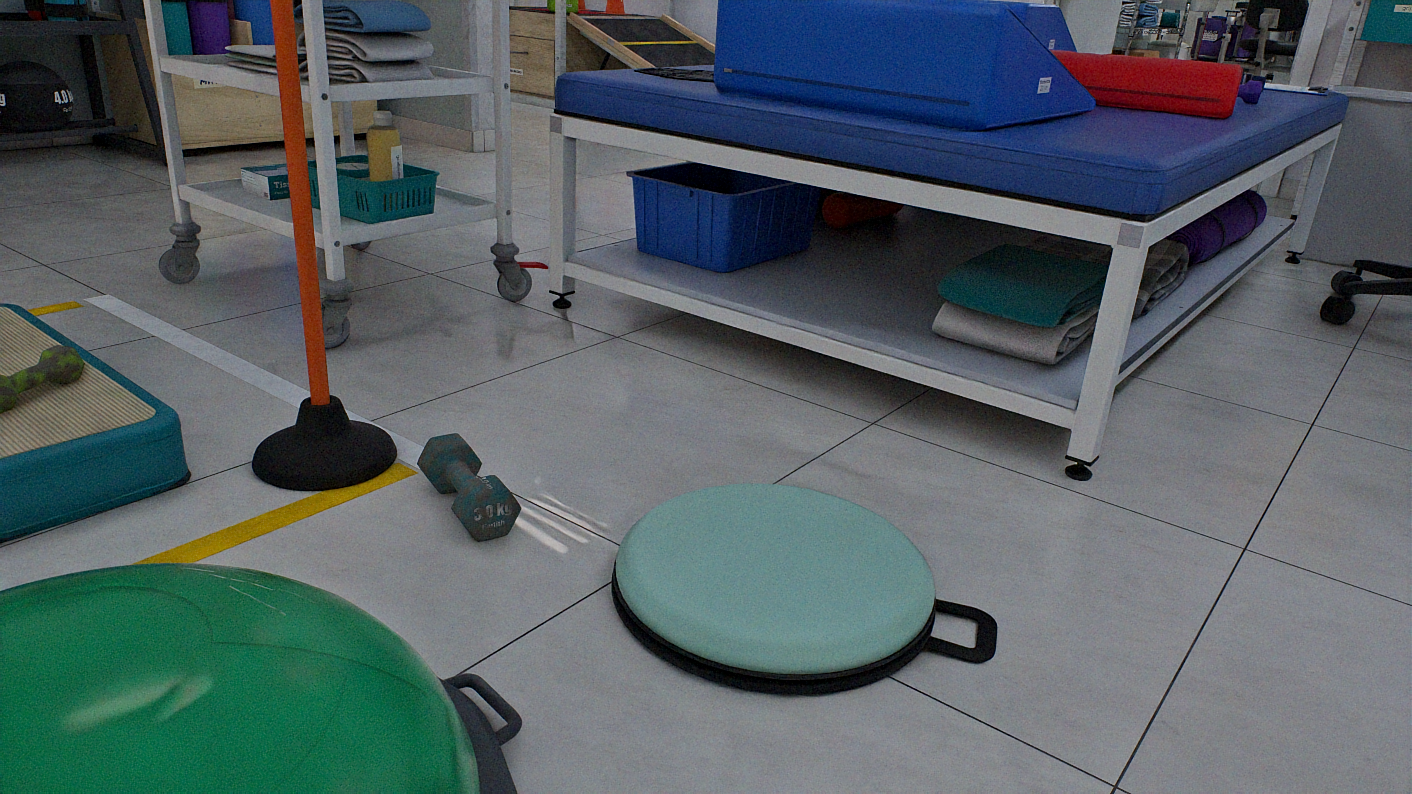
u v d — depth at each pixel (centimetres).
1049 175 148.3
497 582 123.4
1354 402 199.5
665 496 146.2
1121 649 118.9
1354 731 107.9
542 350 197.5
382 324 205.4
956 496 151.9
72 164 325.2
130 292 213.7
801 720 104.0
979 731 104.2
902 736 102.7
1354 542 146.6
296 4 392.6
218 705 68.7
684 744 99.7
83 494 129.9
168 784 63.1
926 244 245.6
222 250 246.7
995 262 186.6
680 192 207.2
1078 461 158.3
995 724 105.3
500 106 205.7
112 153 345.1
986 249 244.7
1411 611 130.5
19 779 61.2
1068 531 144.2
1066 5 455.2
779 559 120.2
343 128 240.3
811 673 106.9
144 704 67.1
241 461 147.8
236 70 188.2
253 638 75.6
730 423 171.3
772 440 166.1
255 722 68.7
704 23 555.8
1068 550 139.3
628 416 171.3
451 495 142.5
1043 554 137.8
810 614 110.9
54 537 126.4
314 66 171.2
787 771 97.2
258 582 85.0
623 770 96.0
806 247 233.1
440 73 215.6
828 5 168.4
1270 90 276.7
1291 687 114.2
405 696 79.4
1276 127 203.7
